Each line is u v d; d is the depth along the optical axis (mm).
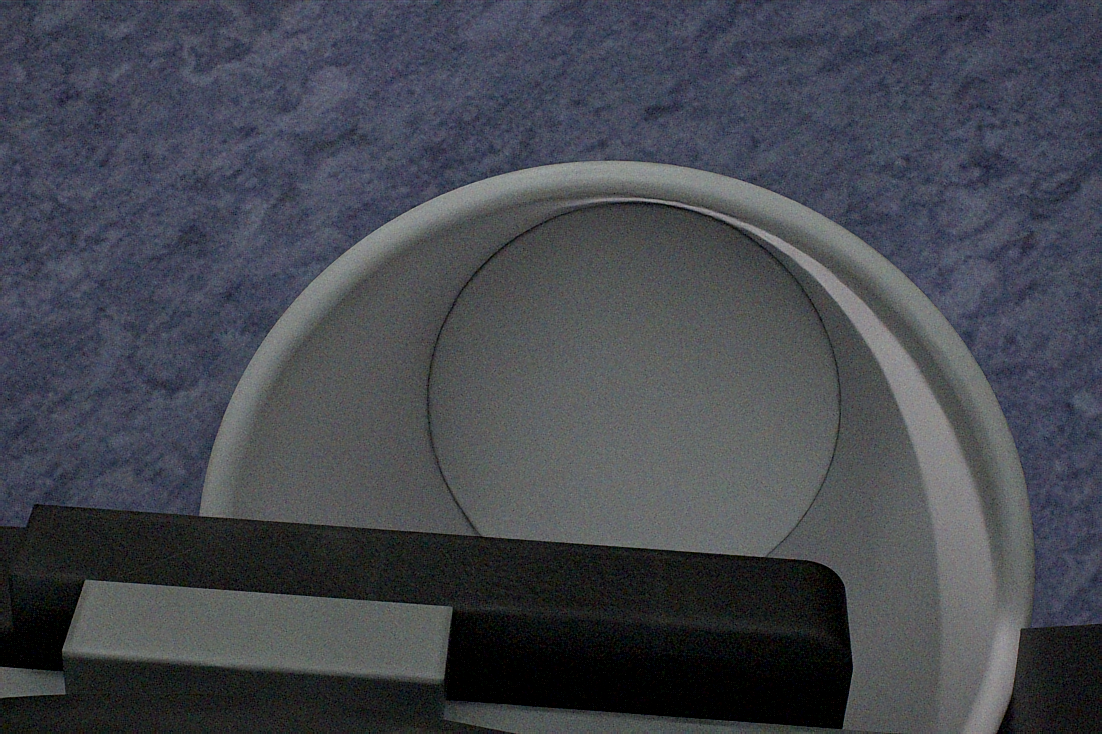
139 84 468
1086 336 440
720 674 141
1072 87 465
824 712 143
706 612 140
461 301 301
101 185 458
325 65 470
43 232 453
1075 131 460
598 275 299
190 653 135
